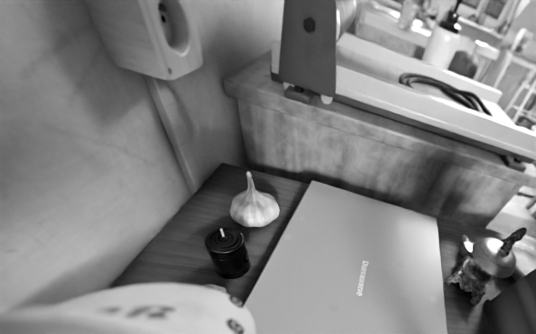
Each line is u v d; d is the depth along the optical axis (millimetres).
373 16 843
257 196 295
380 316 260
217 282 256
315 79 354
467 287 332
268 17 464
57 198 178
